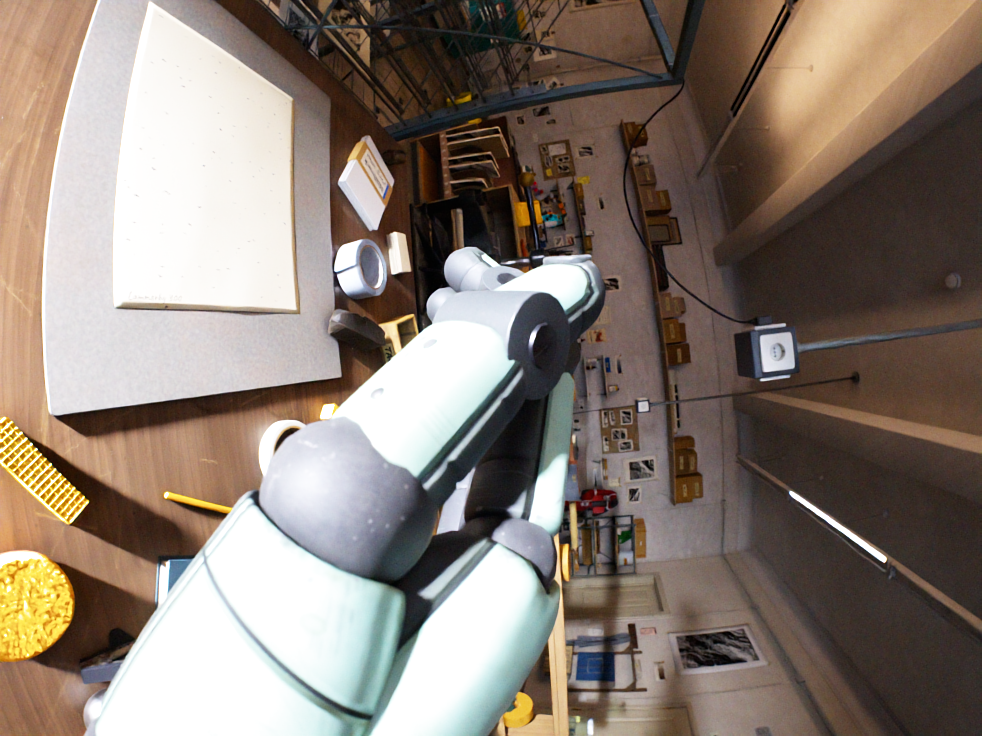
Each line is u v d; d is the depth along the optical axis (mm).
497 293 58
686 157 5410
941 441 1426
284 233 509
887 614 1882
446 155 3095
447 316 60
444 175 3096
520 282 66
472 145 3146
